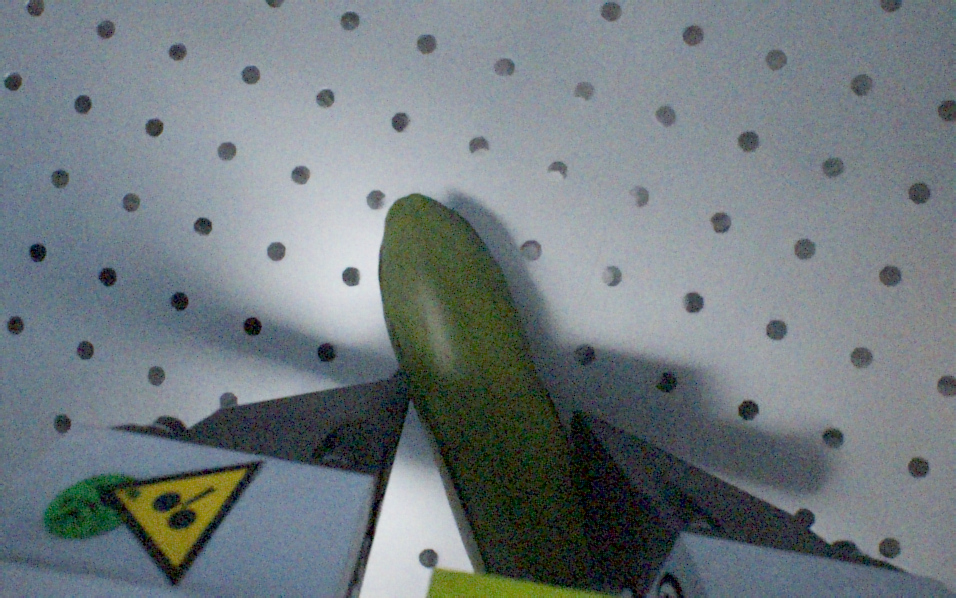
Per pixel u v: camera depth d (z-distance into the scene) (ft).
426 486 0.490
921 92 0.457
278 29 0.496
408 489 0.491
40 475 0.196
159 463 0.213
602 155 0.476
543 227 0.481
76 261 0.512
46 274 0.514
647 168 0.474
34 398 0.516
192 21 0.502
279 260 0.516
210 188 0.502
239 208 0.500
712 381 0.471
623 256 0.476
